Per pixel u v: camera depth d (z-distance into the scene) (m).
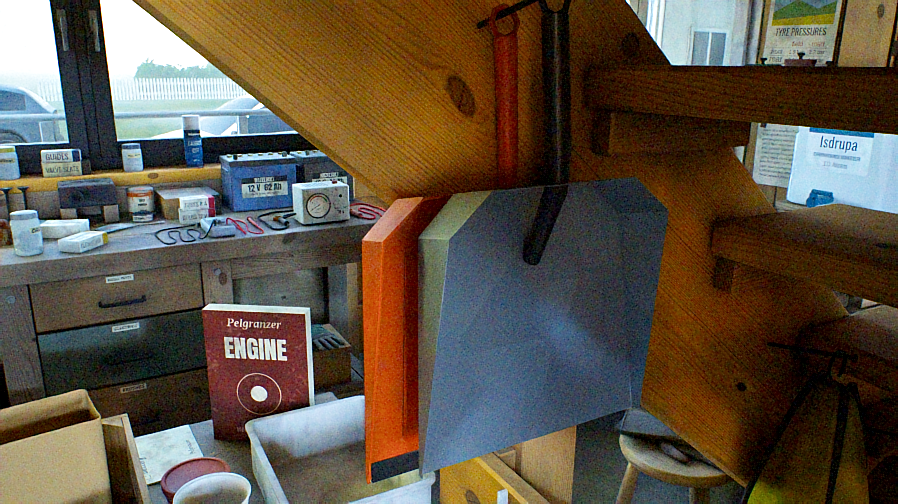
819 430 0.821
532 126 0.628
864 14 1.984
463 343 0.532
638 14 2.699
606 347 0.609
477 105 0.593
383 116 0.551
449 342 0.526
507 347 0.554
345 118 0.535
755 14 2.281
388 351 0.568
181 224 2.309
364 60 0.532
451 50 0.568
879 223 0.785
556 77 0.488
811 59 2.034
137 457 0.845
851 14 2.015
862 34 1.995
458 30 0.567
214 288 2.171
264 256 2.241
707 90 0.522
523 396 0.567
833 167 1.769
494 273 0.540
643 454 1.687
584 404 0.603
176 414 2.211
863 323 0.957
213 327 1.091
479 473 0.795
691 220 0.769
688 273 0.789
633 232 0.589
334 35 0.515
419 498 0.897
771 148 2.290
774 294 0.885
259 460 0.981
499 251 0.540
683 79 0.541
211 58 0.502
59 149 2.430
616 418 2.774
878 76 0.413
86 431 0.775
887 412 1.066
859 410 0.822
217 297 2.183
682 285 0.789
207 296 2.166
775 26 2.223
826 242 0.697
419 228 0.570
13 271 1.849
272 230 2.240
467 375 0.537
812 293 0.930
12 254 1.934
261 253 2.186
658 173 0.725
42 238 2.110
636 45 0.667
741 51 2.320
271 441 1.058
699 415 0.866
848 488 0.812
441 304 0.470
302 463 1.073
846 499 0.813
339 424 1.108
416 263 0.572
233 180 2.474
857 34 2.008
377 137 0.553
